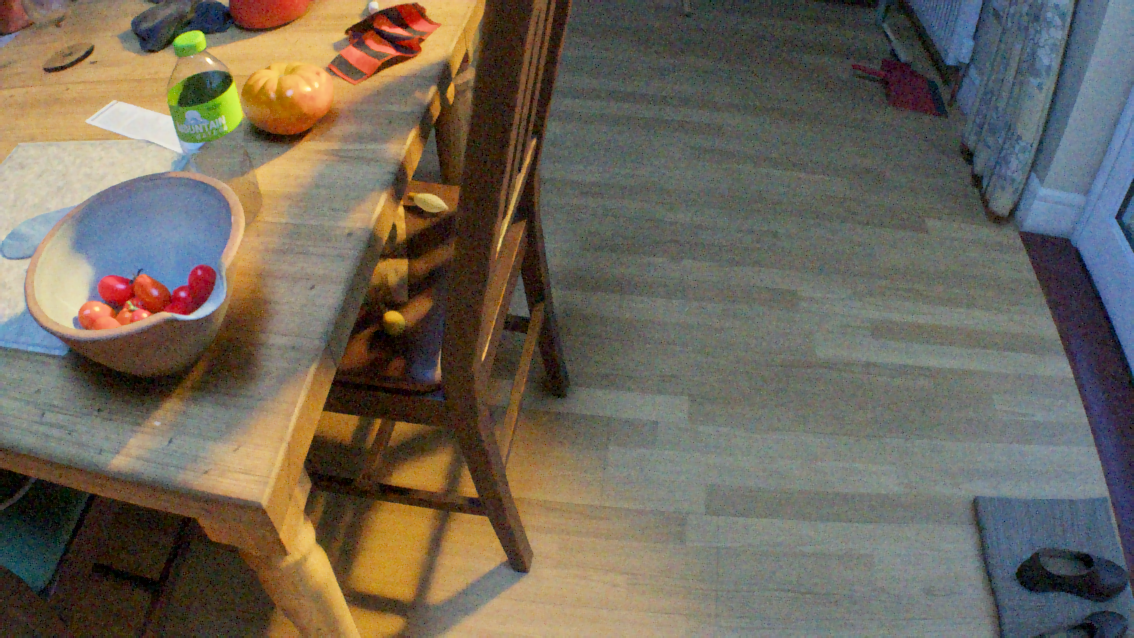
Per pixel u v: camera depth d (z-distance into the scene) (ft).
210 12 3.573
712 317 5.669
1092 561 4.067
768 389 5.221
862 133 7.406
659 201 6.564
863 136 7.369
